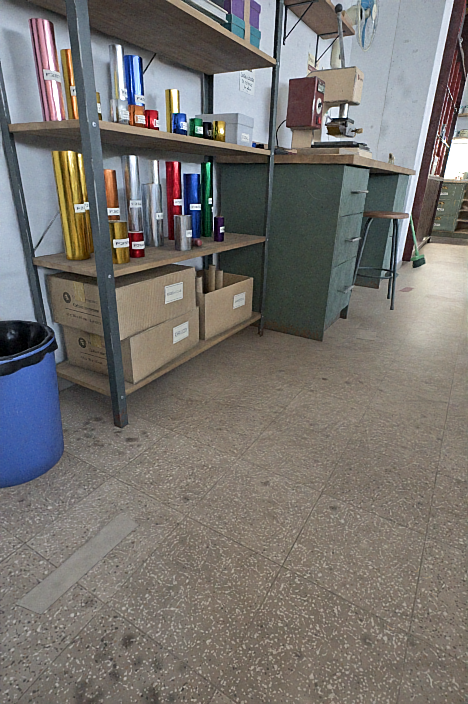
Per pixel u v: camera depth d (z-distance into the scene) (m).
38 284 1.256
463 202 6.468
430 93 3.049
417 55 2.933
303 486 1.028
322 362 1.745
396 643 0.682
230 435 1.225
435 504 0.983
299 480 1.049
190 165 1.791
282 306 2.017
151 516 0.923
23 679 0.618
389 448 1.187
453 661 0.658
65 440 1.179
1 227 1.139
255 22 1.452
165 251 1.377
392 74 3.050
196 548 0.846
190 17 1.114
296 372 1.645
